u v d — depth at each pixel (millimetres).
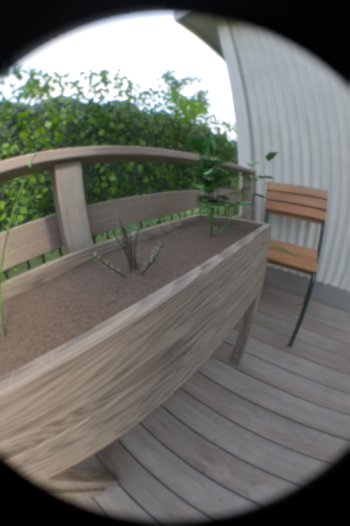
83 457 148
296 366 676
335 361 600
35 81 594
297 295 1220
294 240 1128
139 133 1714
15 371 95
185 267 335
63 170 320
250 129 999
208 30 616
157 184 2036
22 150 914
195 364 321
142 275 320
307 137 735
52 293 281
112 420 180
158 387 242
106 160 434
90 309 237
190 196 775
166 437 477
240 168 900
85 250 381
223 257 286
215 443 432
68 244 386
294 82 542
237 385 671
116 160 464
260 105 825
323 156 709
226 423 507
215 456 379
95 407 152
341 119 474
